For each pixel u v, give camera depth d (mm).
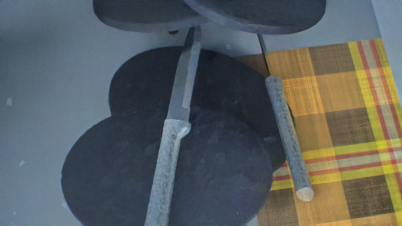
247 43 704
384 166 627
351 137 643
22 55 711
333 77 677
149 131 624
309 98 666
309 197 610
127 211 592
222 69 674
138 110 633
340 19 713
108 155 614
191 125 636
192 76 640
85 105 677
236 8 641
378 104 659
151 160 612
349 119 653
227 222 588
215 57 681
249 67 676
